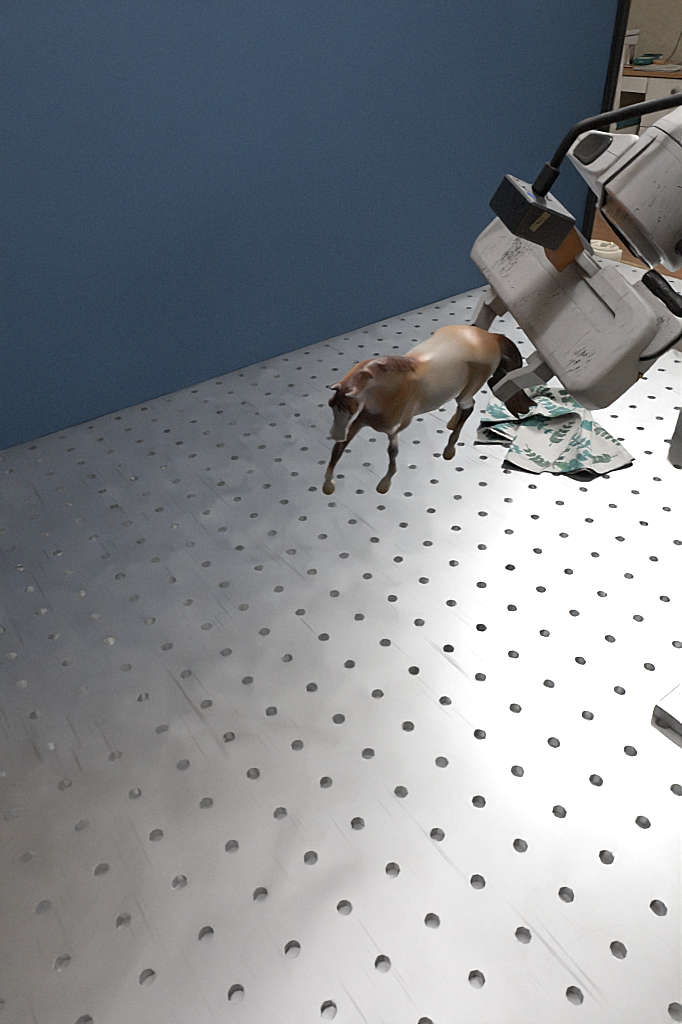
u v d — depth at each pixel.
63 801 0.639
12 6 0.873
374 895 0.561
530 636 0.769
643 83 4.361
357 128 1.235
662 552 0.866
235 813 0.622
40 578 0.886
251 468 1.062
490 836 0.594
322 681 0.734
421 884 0.565
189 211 1.131
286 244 1.265
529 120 1.460
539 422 1.101
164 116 1.039
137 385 1.227
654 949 0.520
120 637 0.798
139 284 1.141
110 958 0.534
